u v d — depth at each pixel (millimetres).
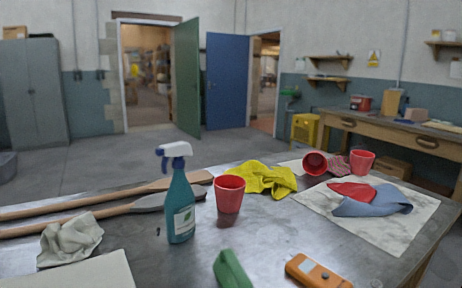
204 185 919
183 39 4473
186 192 593
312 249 594
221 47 4803
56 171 2988
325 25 3436
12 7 3288
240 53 5045
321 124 2977
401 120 2265
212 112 5093
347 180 982
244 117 5529
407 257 547
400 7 2495
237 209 748
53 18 3689
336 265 539
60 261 494
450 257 1580
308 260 524
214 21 5205
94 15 4012
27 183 2619
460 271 1405
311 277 477
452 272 1423
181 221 593
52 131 3794
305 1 3674
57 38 3808
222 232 656
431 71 2340
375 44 2844
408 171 2411
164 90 10923
